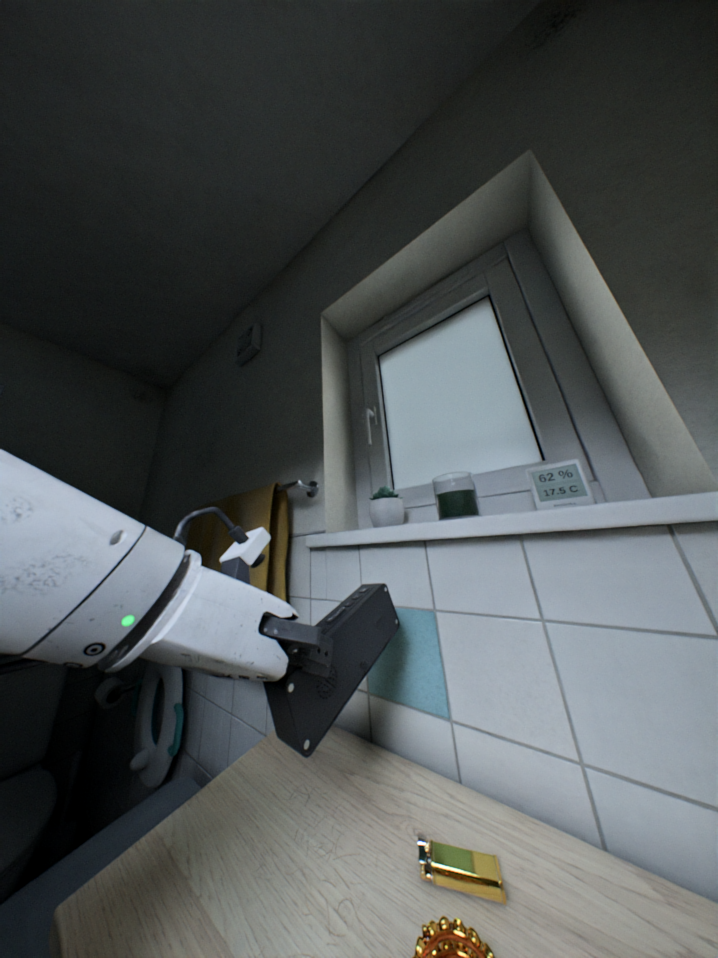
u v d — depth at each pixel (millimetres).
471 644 356
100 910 226
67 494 125
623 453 414
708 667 239
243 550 211
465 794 306
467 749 332
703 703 237
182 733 720
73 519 120
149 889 238
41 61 583
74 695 1125
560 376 492
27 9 528
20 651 108
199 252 971
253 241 948
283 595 558
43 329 1246
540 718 298
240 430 945
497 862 229
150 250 955
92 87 619
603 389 447
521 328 563
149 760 701
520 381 547
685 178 335
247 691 601
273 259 1011
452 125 631
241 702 605
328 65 611
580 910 207
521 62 545
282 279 1029
